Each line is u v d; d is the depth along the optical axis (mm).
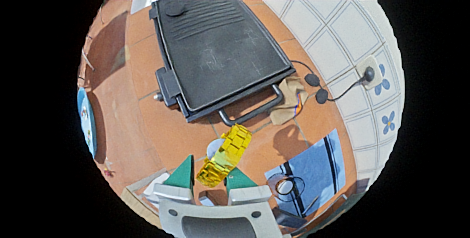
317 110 426
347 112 406
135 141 993
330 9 311
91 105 904
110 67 1128
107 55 1152
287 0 439
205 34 360
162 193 68
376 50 225
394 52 151
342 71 378
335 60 388
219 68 336
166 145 314
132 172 865
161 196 67
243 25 394
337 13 297
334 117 432
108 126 937
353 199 203
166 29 345
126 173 830
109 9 1367
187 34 351
